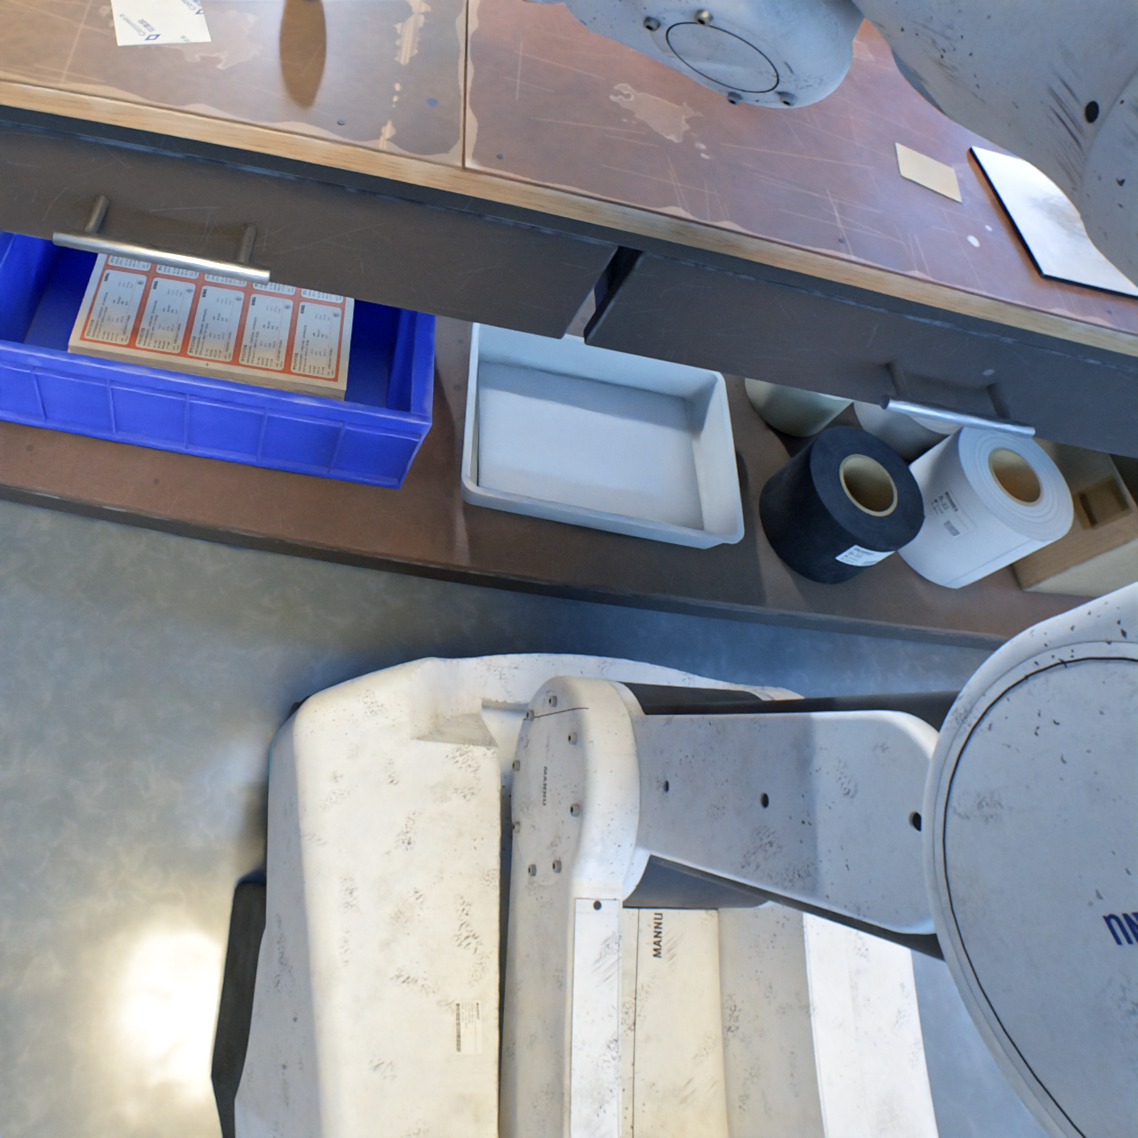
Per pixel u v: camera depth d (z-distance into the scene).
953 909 0.227
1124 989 0.181
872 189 0.519
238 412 0.887
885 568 1.045
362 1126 0.468
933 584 1.042
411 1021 0.508
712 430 1.088
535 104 0.499
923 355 0.581
